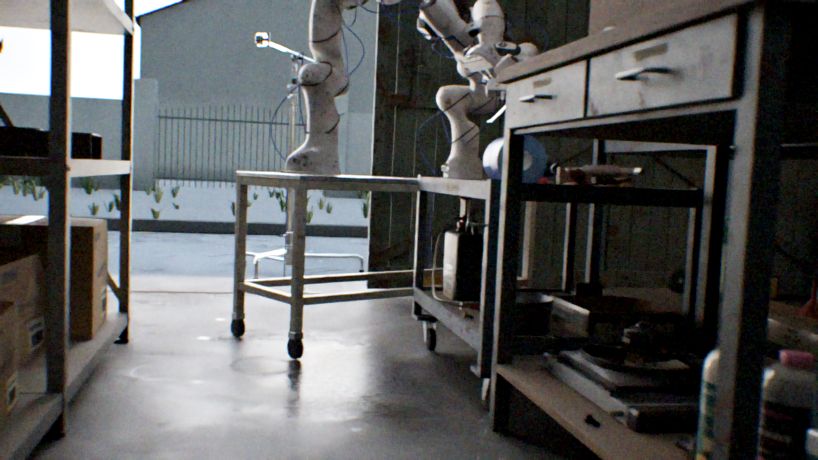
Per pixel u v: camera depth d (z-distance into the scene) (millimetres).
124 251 2717
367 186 2695
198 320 3144
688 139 1747
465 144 3212
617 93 1310
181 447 1734
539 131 1707
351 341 2884
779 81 965
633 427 1444
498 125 4037
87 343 2242
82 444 1726
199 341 2774
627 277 4220
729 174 3093
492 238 1990
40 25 2519
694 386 1563
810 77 1021
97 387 2161
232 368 2427
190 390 2172
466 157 3214
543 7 4030
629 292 2897
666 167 4235
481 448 1814
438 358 2679
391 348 2799
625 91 1282
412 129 3954
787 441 1049
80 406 1989
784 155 2483
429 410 2087
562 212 4144
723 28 1020
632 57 1262
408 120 3946
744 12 1012
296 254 2537
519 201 1892
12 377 1608
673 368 1697
